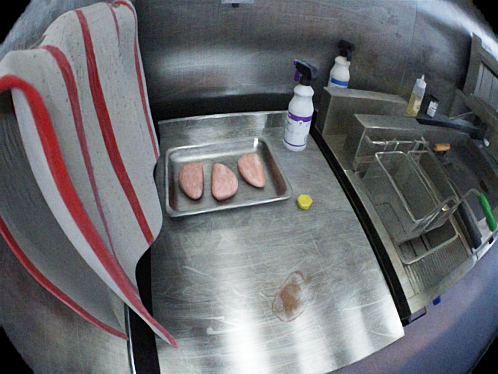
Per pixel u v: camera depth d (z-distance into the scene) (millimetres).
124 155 285
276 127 915
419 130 731
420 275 547
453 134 938
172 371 354
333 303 479
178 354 385
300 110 711
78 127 147
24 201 133
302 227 618
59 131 125
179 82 806
